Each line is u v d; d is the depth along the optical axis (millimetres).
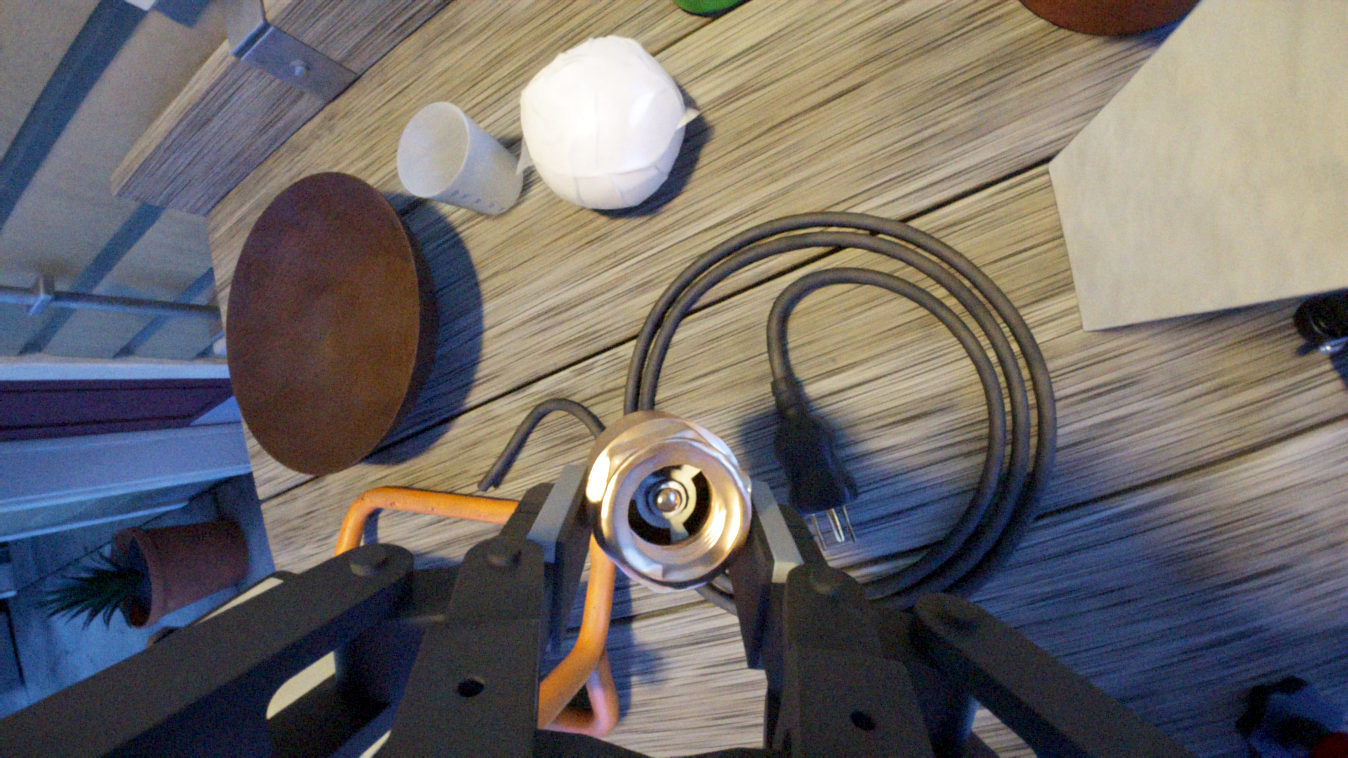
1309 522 161
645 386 252
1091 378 191
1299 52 77
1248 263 102
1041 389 192
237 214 391
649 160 219
